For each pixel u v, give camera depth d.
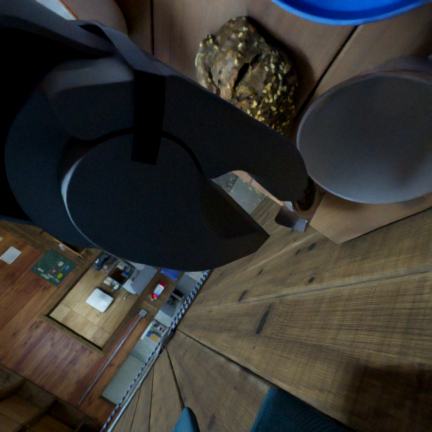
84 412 4.636
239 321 0.600
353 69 0.190
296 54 0.201
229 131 0.083
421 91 0.175
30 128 0.067
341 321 0.272
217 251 0.126
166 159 0.078
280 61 0.197
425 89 0.172
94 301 9.347
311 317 0.329
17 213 0.093
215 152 0.086
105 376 4.848
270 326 0.426
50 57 0.075
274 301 0.477
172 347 1.458
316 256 0.429
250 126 0.086
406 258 0.244
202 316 1.153
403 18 0.159
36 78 0.069
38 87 0.065
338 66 0.193
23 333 4.751
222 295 1.014
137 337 5.148
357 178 0.203
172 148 0.077
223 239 0.121
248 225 0.143
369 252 0.302
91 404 4.688
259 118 0.221
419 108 0.181
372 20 0.139
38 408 4.475
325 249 0.414
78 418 4.564
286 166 0.113
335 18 0.147
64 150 0.074
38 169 0.074
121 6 0.250
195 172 0.087
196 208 0.098
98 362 4.883
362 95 0.190
